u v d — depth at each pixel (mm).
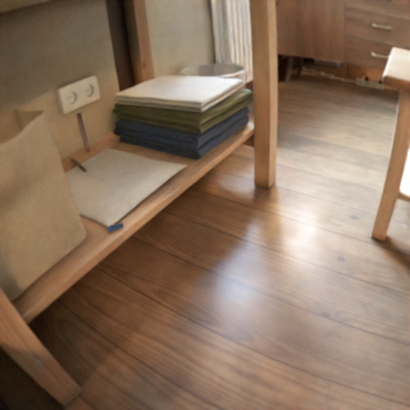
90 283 773
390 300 636
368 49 1634
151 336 639
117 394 526
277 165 1176
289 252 809
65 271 534
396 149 658
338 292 683
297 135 1382
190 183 763
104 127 1097
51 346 616
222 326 648
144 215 654
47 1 713
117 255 852
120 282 771
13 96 775
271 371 548
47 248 521
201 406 501
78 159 902
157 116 840
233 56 1423
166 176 741
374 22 1513
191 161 825
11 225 456
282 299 690
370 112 1597
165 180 731
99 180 784
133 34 1024
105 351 609
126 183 755
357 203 947
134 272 797
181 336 635
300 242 835
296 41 1882
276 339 607
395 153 664
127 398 519
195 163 815
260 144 985
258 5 746
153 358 594
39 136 452
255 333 625
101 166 846
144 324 665
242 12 1395
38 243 498
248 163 1205
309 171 1125
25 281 491
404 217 866
